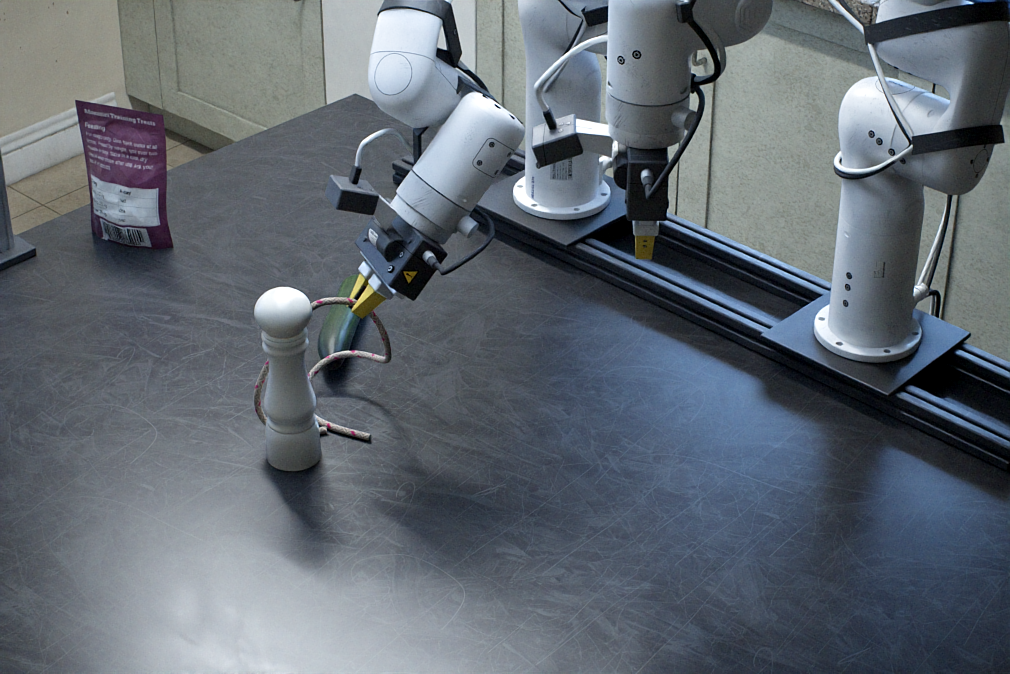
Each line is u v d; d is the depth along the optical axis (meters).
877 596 1.720
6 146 4.173
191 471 1.893
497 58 3.469
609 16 1.557
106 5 4.263
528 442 1.941
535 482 1.880
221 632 1.676
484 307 2.179
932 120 1.840
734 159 3.173
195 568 1.756
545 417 1.981
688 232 2.276
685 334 2.127
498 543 1.794
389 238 1.820
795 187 3.103
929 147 1.829
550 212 2.287
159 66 4.266
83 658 1.640
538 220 2.289
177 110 4.287
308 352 2.092
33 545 1.782
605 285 2.224
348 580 1.743
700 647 1.661
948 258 2.929
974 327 2.956
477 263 2.269
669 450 1.929
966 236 2.894
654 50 1.541
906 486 1.872
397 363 2.073
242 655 1.649
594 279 2.236
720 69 1.576
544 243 2.288
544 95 2.223
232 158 2.522
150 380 2.041
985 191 2.833
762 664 1.640
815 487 1.872
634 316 2.162
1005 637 1.665
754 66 3.057
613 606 1.712
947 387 2.031
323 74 3.854
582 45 1.615
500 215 2.303
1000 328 2.919
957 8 1.792
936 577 1.743
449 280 2.233
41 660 1.635
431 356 2.086
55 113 4.266
